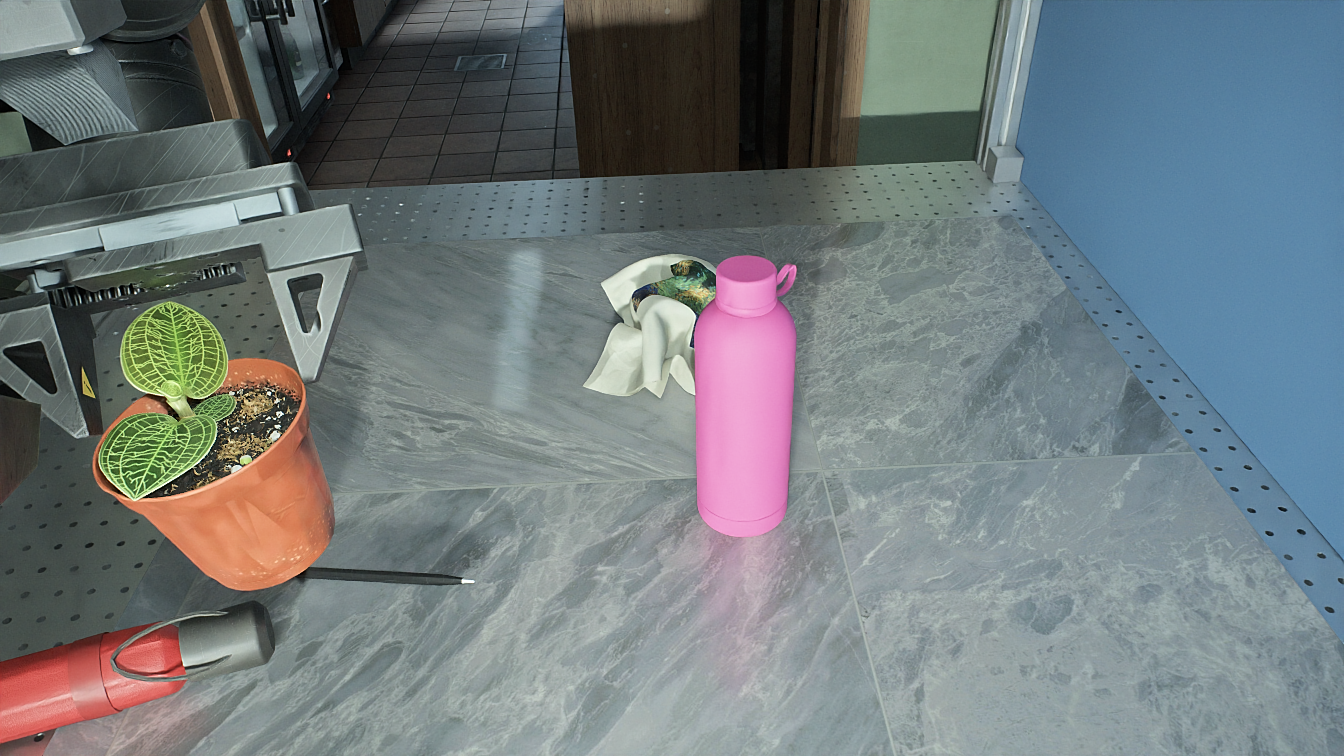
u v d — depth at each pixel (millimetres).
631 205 1243
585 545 732
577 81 2524
